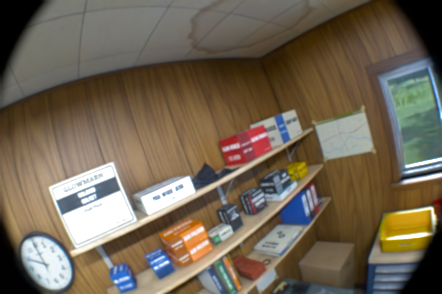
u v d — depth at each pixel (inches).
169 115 41.27
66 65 23.95
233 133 50.44
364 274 51.98
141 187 35.44
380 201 45.16
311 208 50.45
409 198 37.09
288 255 55.60
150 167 37.16
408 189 36.81
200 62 48.35
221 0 25.73
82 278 24.53
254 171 52.39
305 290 43.19
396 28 27.92
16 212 19.68
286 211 53.12
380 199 45.08
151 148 37.91
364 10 32.39
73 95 29.82
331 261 48.78
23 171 22.14
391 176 41.23
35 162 23.98
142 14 22.48
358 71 41.23
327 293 37.89
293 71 56.09
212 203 43.61
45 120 26.01
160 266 28.52
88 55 25.29
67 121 28.76
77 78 29.79
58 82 26.85
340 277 43.89
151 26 26.45
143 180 35.91
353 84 43.65
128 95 36.60
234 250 44.62
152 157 37.73
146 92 38.97
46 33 14.70
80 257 25.63
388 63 33.48
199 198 42.03
